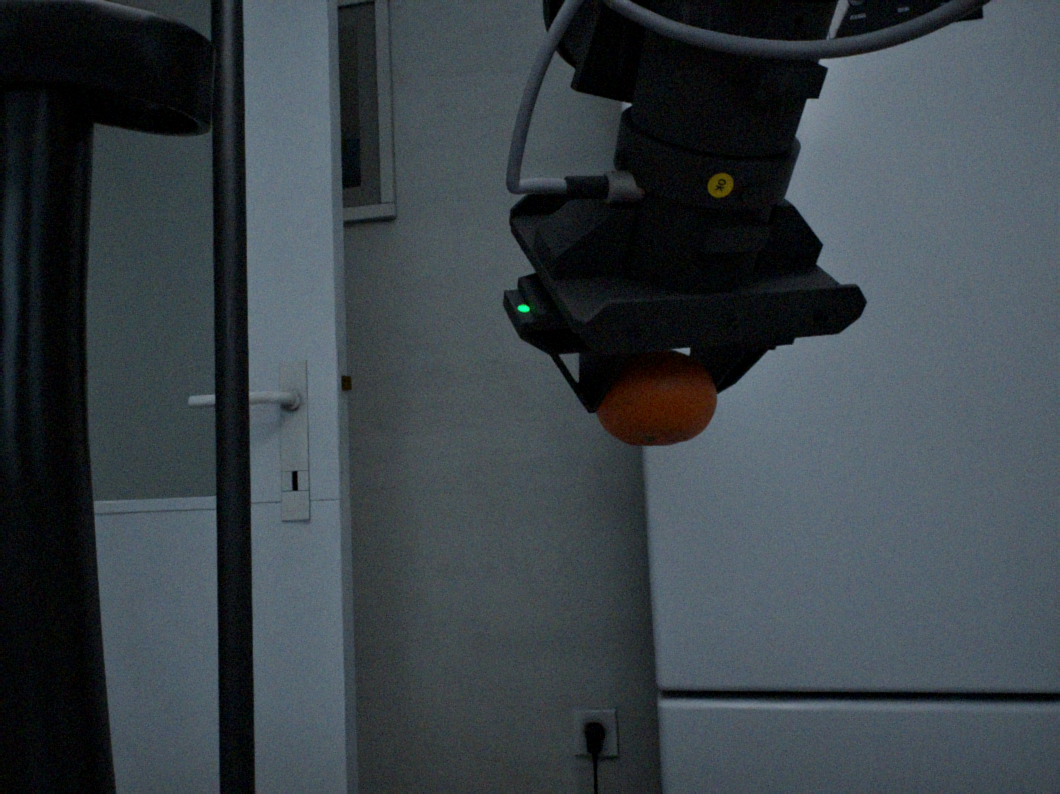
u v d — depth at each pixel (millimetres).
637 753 1417
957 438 753
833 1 225
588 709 1425
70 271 58
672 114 242
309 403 1051
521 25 1568
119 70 58
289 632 1029
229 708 405
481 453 1515
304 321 1061
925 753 737
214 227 430
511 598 1482
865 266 781
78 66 57
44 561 54
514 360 1517
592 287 270
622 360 291
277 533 1043
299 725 1017
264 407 1060
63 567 55
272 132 1091
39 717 53
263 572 1041
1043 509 734
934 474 754
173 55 60
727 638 778
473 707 1479
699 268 267
